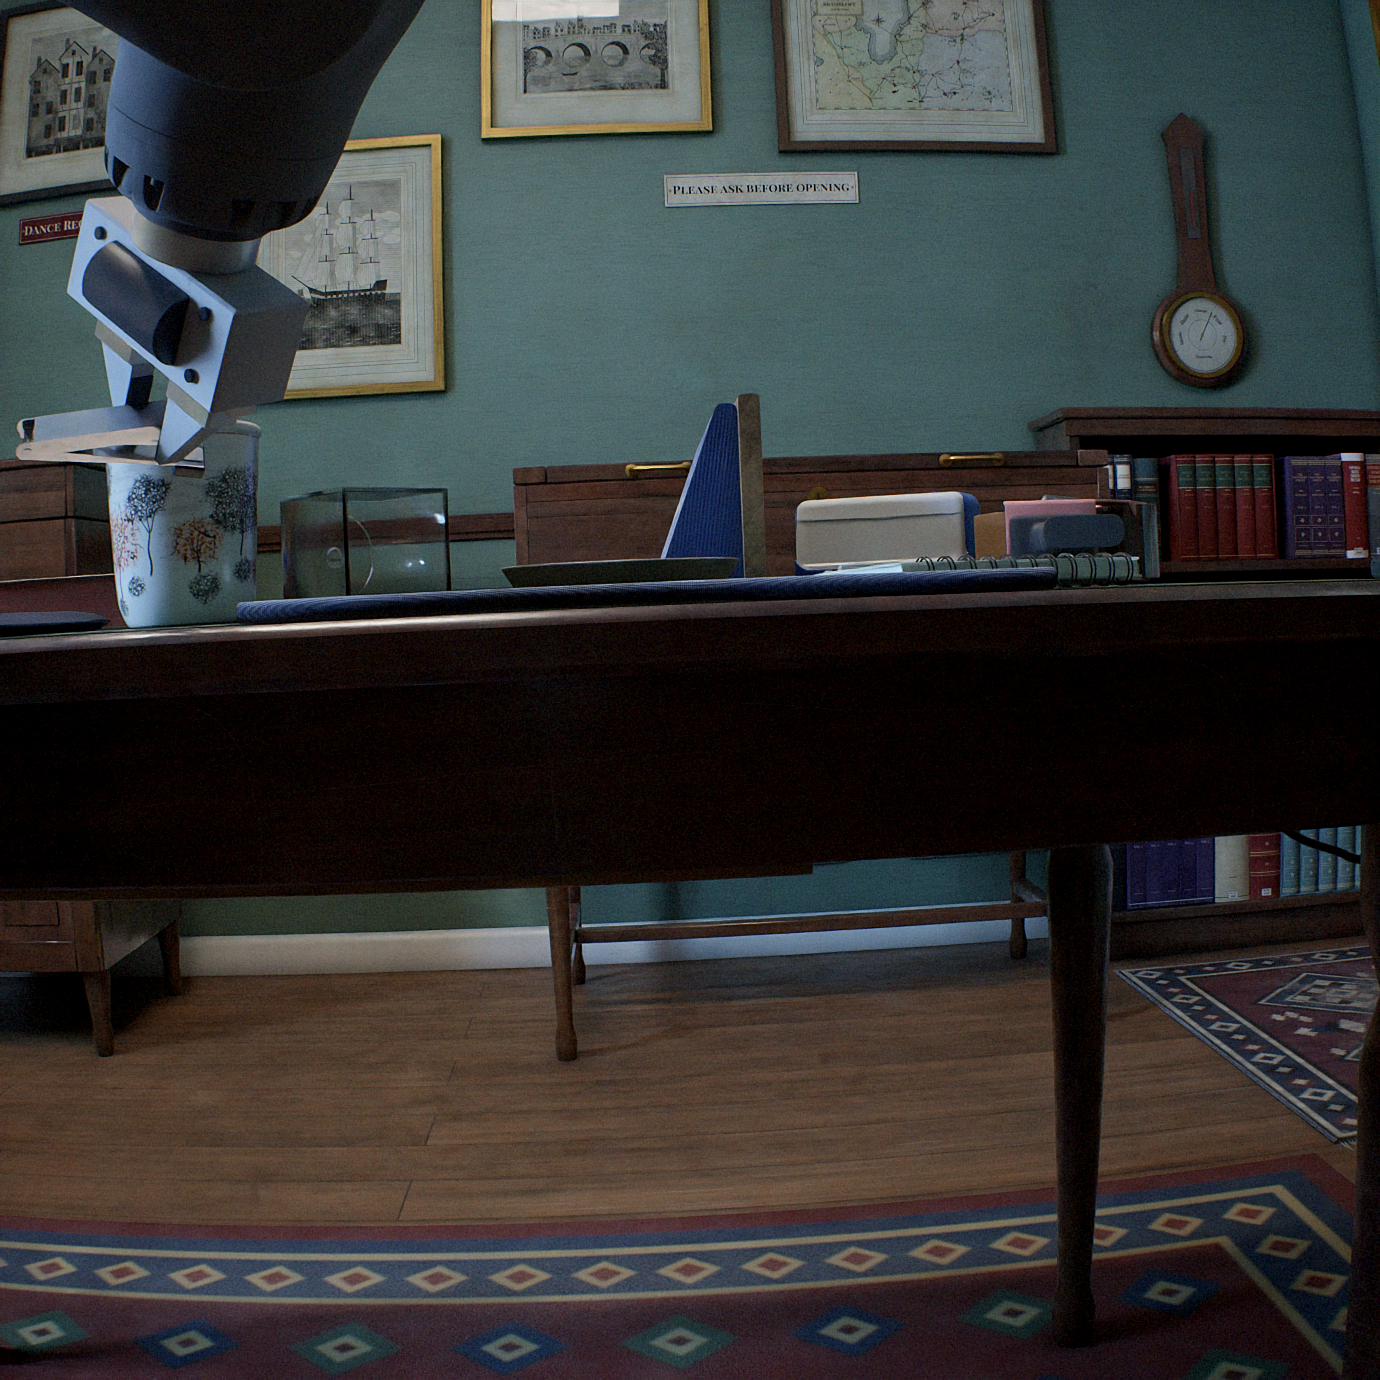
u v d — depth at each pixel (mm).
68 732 699
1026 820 725
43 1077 2420
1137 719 725
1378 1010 754
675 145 3143
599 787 713
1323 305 3234
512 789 711
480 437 3158
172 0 457
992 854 3261
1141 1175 1876
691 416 3178
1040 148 3161
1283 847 3044
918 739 720
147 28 467
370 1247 1747
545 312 3150
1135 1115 2105
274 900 3189
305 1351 1467
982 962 3076
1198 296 3181
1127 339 3215
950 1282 1602
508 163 3128
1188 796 728
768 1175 1972
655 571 872
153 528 819
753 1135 2131
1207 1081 2223
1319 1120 1988
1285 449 3216
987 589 681
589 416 3167
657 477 2457
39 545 2489
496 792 711
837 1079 2369
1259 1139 1957
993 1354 1424
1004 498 2486
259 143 538
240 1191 1933
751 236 3163
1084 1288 1422
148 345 585
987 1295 1561
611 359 3163
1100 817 727
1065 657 721
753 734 716
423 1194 1933
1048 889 1411
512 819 712
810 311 3178
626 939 2782
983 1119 2141
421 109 3111
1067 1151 1412
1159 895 3029
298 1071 2485
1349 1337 763
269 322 587
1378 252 3210
